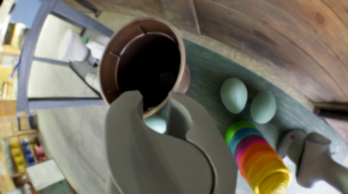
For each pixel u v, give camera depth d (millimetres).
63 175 1347
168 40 215
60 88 1207
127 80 249
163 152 57
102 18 1037
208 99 307
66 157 1238
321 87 483
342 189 57
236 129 259
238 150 196
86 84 792
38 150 1252
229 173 52
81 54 771
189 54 314
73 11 257
